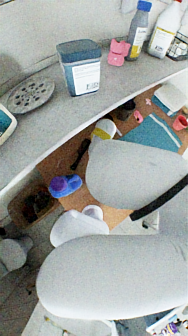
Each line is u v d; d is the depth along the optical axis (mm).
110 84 252
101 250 69
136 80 258
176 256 57
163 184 93
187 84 615
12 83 259
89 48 135
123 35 296
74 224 231
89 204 621
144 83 255
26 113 238
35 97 237
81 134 717
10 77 238
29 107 223
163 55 282
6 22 100
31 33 160
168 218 107
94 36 260
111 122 358
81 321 821
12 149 217
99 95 242
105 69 270
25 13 103
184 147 683
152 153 104
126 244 75
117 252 66
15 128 229
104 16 191
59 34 203
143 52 311
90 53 137
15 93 241
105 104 235
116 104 243
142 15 125
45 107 239
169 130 709
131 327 571
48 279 50
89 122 237
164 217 116
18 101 237
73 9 141
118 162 99
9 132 214
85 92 231
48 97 227
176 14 114
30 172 860
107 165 101
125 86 250
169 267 50
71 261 60
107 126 356
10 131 215
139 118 690
